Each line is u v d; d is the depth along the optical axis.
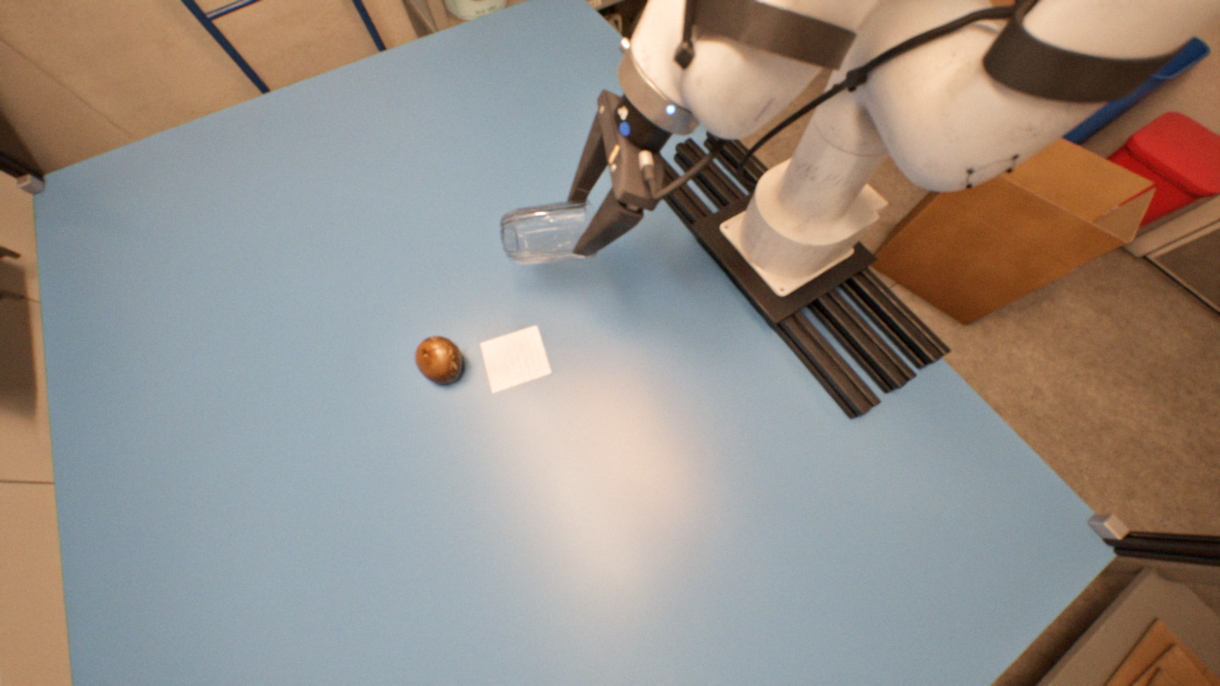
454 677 0.371
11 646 0.431
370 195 0.589
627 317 0.513
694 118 0.290
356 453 0.448
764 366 0.488
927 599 0.395
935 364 0.489
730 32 0.203
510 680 0.370
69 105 1.018
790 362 0.490
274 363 0.489
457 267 0.542
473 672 0.372
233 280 0.534
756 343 0.500
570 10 0.762
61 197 0.588
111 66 1.029
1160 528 1.091
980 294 1.213
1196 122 1.141
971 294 1.233
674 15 0.238
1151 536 0.383
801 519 0.423
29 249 0.682
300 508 0.426
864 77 0.283
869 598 0.395
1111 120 1.159
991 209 1.031
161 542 0.413
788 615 0.390
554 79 0.687
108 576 0.401
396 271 0.539
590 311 0.517
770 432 0.458
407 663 0.375
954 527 0.420
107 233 0.563
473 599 0.395
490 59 0.707
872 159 0.343
